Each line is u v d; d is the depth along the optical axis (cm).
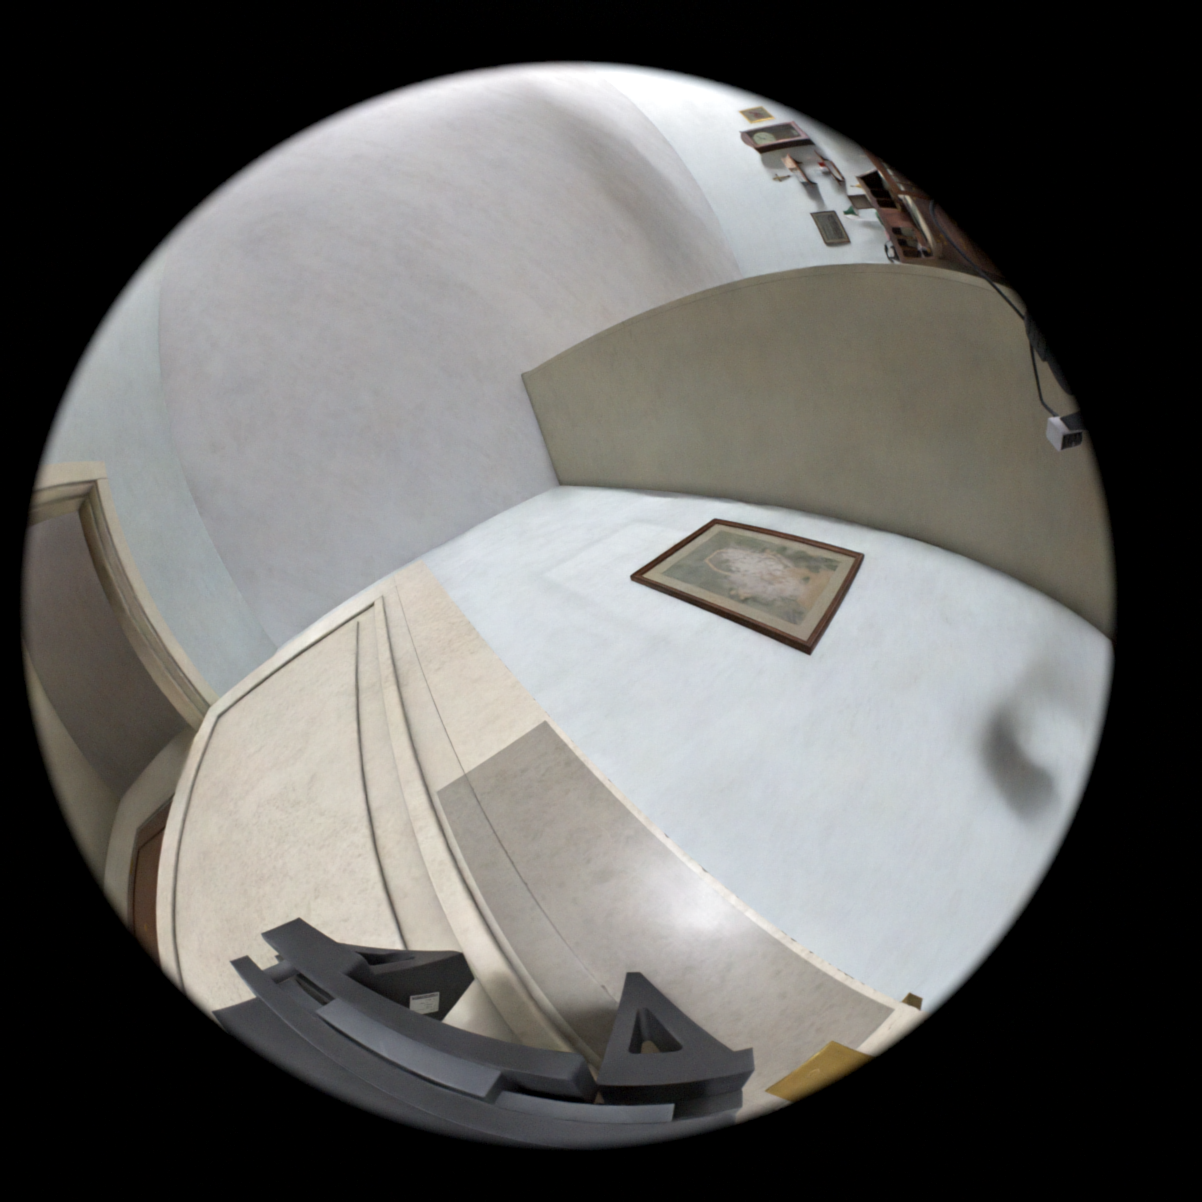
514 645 63.5
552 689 50.7
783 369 53.9
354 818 21.0
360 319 89.5
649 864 14.8
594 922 12.6
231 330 54.1
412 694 34.7
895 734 24.2
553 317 133.9
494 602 81.0
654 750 36.7
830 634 40.0
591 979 9.6
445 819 20.6
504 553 108.1
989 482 23.9
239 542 94.8
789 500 74.1
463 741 27.0
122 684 55.9
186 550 65.5
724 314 55.1
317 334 82.0
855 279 24.5
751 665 41.8
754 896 19.1
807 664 37.9
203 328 42.2
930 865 10.7
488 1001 8.7
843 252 90.9
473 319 115.8
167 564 52.5
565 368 113.2
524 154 64.2
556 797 20.4
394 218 66.6
